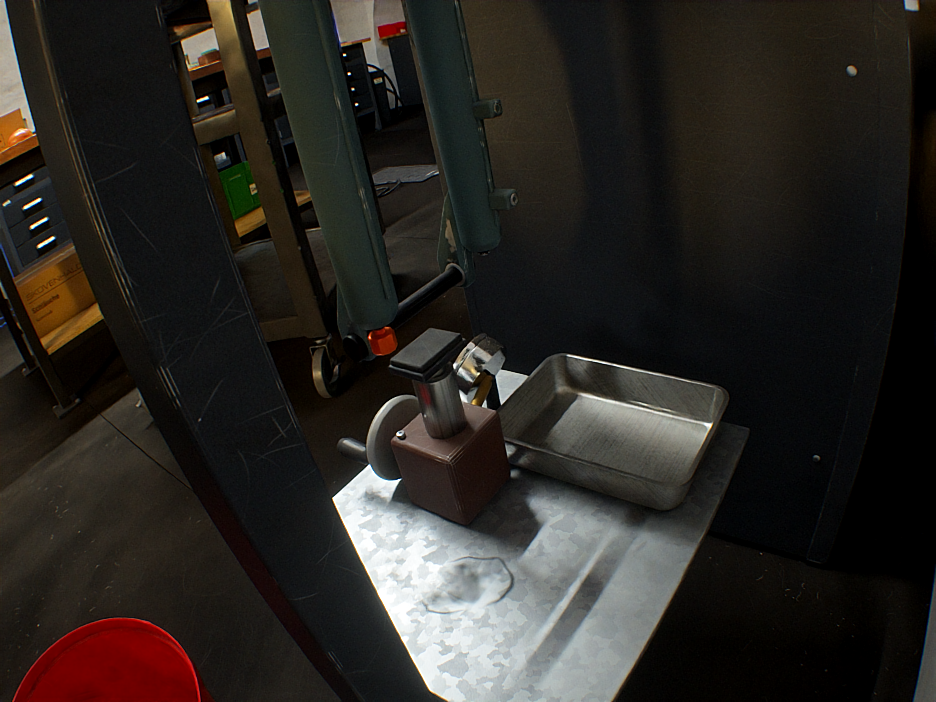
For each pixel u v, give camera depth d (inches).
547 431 25.36
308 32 11.47
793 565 28.94
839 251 19.78
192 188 7.74
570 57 22.41
